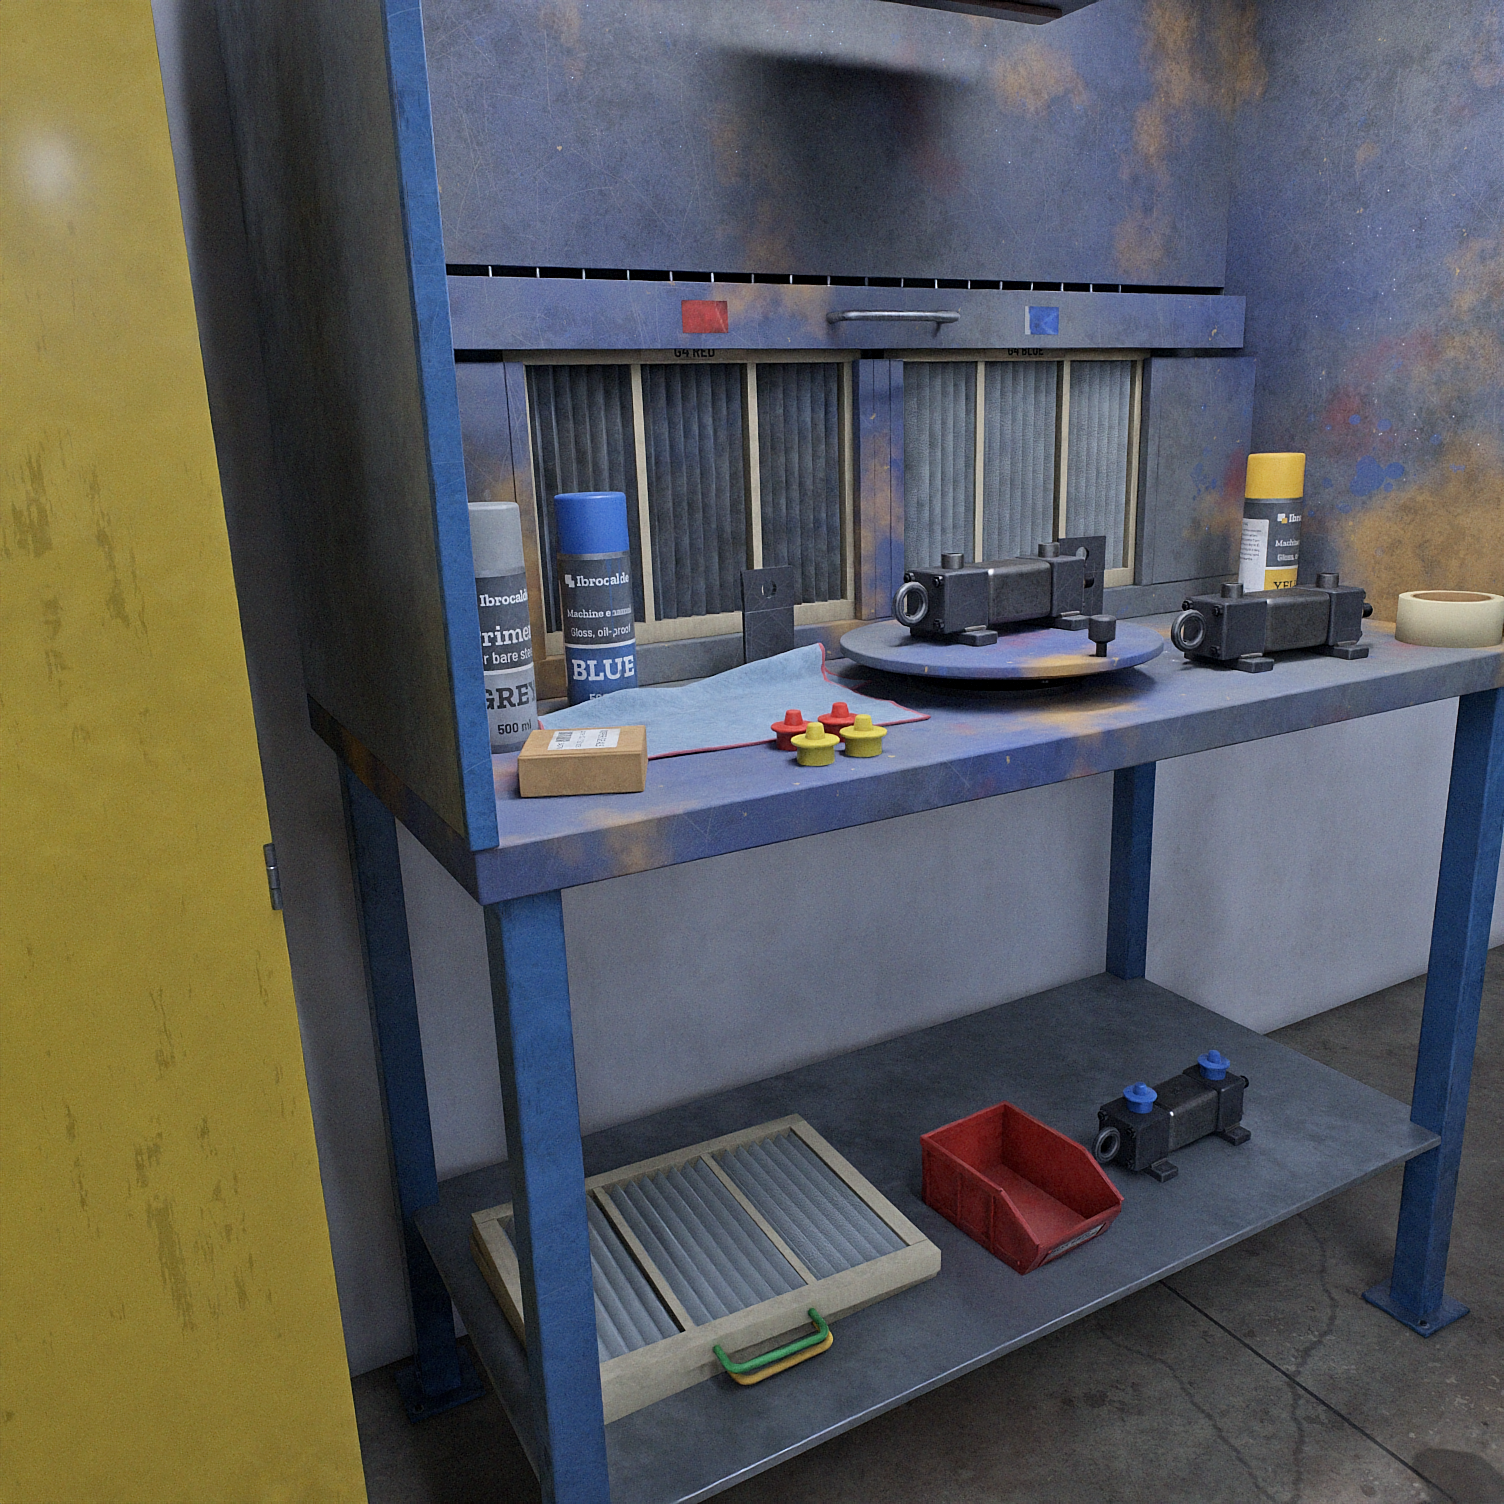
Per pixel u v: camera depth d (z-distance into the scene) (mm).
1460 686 1281
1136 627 1258
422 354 709
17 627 782
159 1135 892
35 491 771
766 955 1700
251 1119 922
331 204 858
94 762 820
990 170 1420
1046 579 1243
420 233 694
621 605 1118
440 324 710
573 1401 946
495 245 1172
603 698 1119
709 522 1306
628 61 1196
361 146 765
